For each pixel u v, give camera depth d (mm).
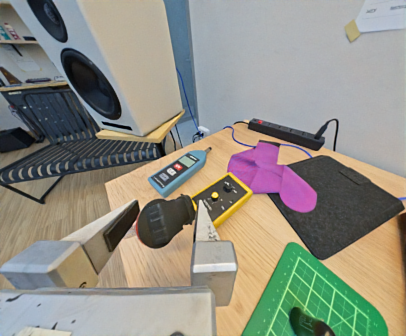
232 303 144
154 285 156
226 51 551
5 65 1548
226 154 381
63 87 1994
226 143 432
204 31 586
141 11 265
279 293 148
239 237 201
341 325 125
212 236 57
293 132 417
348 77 318
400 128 288
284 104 473
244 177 303
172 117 473
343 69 318
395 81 264
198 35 623
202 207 81
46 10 201
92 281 52
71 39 220
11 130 1562
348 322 126
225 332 127
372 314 129
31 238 805
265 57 446
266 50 433
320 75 358
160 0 303
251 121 493
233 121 727
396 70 257
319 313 133
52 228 860
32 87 1469
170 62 389
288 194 244
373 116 314
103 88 305
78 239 51
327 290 148
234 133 491
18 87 1400
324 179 278
